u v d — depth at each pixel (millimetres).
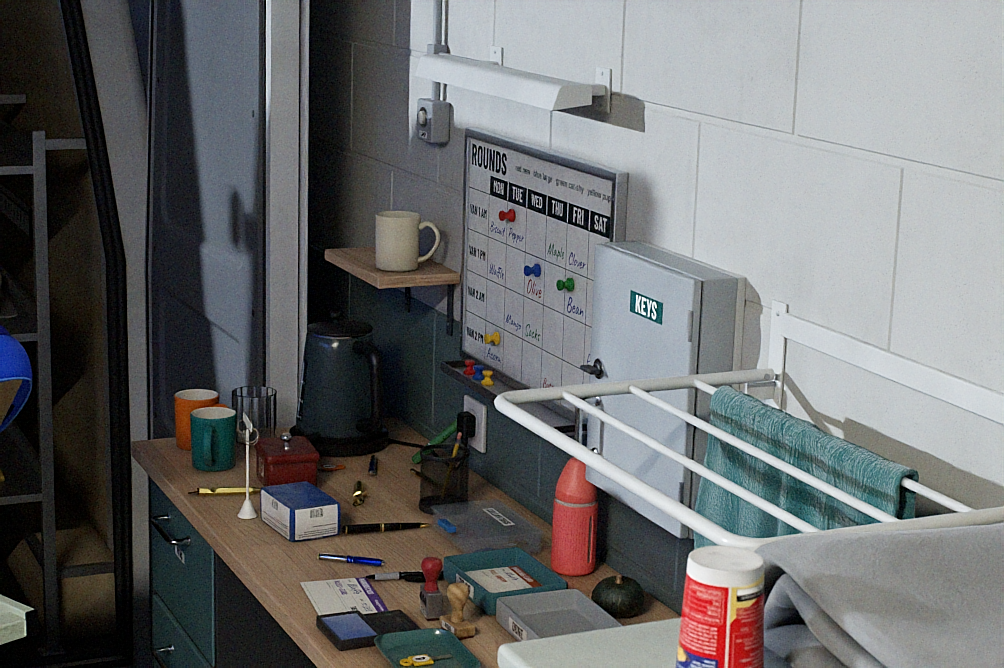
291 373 3575
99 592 4741
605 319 2624
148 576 4595
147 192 4253
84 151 4685
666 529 2505
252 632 3083
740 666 1215
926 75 2058
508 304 3072
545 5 2905
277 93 3442
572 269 2850
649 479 2538
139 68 4413
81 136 4685
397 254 3255
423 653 2464
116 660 4601
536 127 2964
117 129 4382
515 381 3056
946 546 1279
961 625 1195
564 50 2856
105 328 4716
